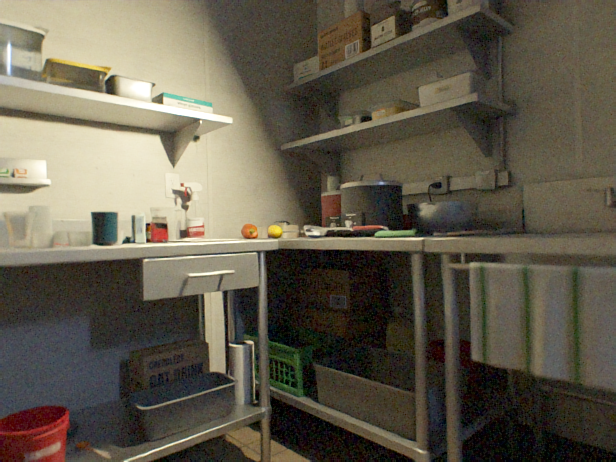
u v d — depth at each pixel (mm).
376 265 2356
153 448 1374
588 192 1582
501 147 1815
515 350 1026
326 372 1678
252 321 2309
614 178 1522
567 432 1671
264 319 1656
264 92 2390
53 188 1694
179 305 2034
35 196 1653
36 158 1657
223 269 1508
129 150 1892
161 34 1999
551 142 1694
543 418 1673
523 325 1012
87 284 1769
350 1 2189
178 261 1398
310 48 2629
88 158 1780
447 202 1594
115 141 1853
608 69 1550
